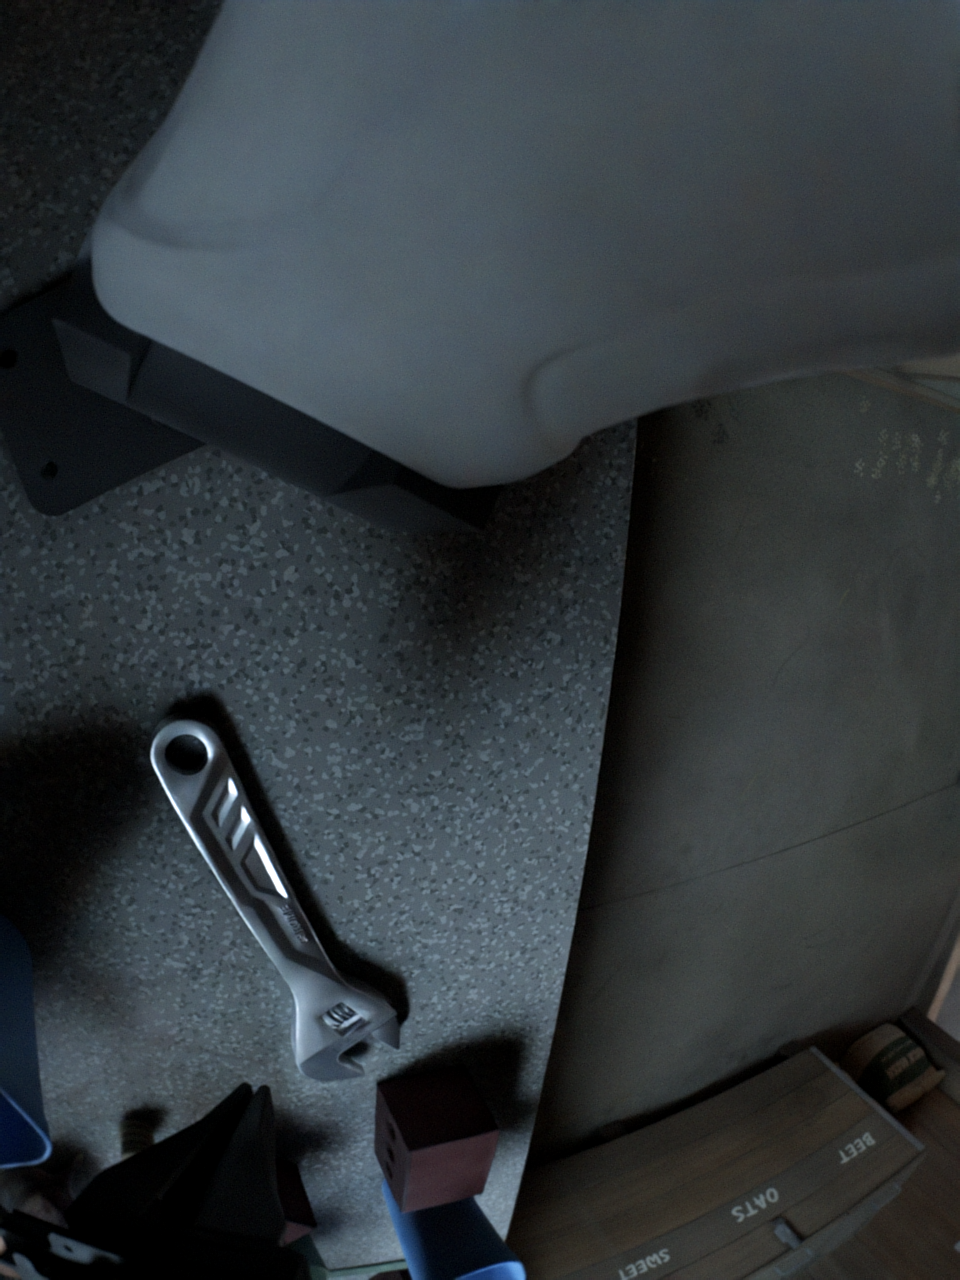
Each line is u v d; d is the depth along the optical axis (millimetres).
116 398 108
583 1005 1754
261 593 247
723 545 1473
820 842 1948
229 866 263
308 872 286
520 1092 385
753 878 1861
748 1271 1354
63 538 215
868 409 1541
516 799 313
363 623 265
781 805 1808
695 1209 1623
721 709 1606
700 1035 2047
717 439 1392
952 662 1995
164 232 52
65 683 228
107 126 175
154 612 235
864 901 2204
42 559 214
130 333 78
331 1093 330
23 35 145
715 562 1477
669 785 1612
